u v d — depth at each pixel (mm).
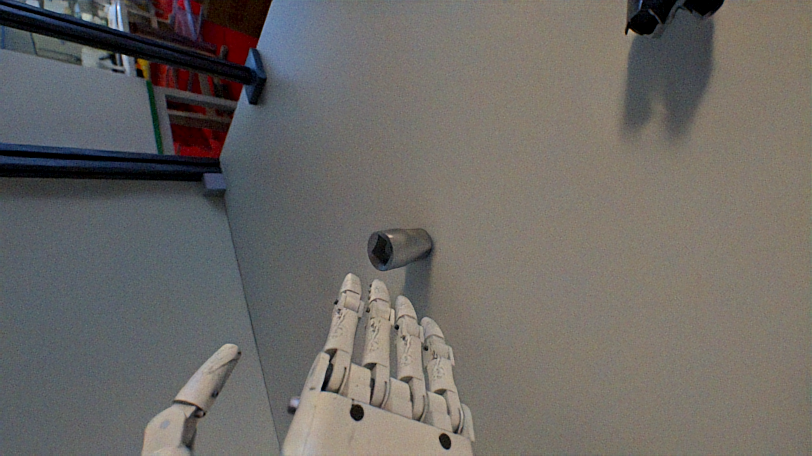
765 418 117
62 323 427
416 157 238
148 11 5469
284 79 394
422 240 224
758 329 117
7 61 914
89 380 419
